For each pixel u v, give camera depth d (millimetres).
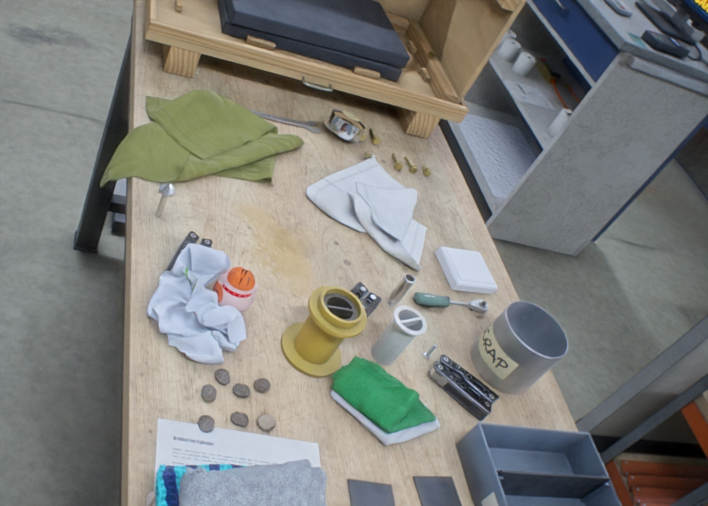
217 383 922
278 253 1136
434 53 1622
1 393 1740
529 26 3274
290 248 1154
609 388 2590
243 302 979
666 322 3045
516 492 953
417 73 1608
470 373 1066
